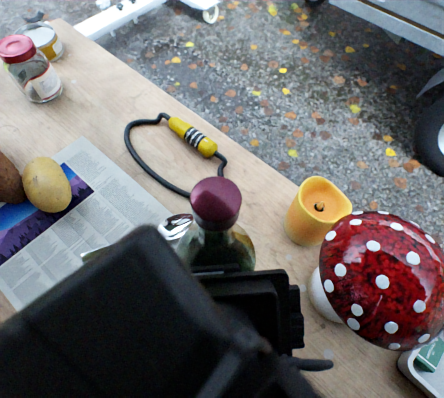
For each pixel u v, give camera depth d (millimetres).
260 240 468
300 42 1963
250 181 518
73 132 559
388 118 1671
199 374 80
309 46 1953
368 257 273
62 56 658
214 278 196
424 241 279
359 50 1947
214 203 160
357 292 271
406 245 270
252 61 1869
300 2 2191
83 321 71
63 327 70
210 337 82
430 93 1771
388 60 1908
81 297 72
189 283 84
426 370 378
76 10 2073
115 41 1926
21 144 543
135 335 75
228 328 88
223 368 73
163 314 78
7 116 573
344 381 381
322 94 1745
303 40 1981
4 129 558
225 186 165
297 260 454
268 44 1952
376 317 265
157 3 1848
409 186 1463
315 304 399
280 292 199
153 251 79
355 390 377
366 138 1596
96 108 589
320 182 419
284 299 200
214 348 82
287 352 205
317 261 454
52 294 71
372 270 268
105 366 72
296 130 1610
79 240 459
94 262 76
